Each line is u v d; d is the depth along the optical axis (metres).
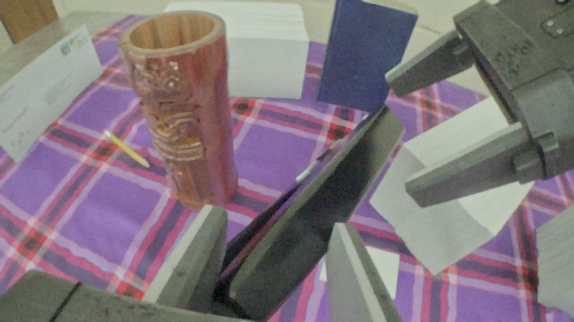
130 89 0.425
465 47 0.148
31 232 0.253
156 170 0.329
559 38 0.084
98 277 0.239
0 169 0.298
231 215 0.305
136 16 0.633
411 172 0.253
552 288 0.244
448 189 0.119
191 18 0.195
